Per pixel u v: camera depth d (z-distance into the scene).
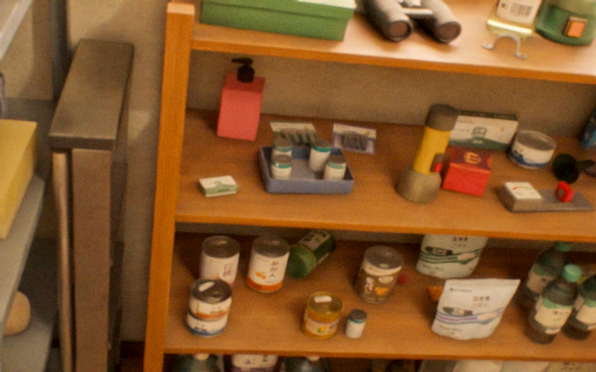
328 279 1.844
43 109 1.556
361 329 1.678
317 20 1.196
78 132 1.256
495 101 1.781
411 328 1.743
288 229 1.977
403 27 1.235
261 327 1.678
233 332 1.653
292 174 1.516
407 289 1.855
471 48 1.274
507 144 1.721
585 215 1.551
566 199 1.545
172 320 1.658
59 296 1.484
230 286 1.616
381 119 1.784
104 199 1.339
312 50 1.180
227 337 1.639
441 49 1.253
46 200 1.847
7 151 1.261
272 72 1.679
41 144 1.449
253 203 1.423
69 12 1.462
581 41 1.346
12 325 1.533
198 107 1.719
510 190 1.523
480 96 1.768
